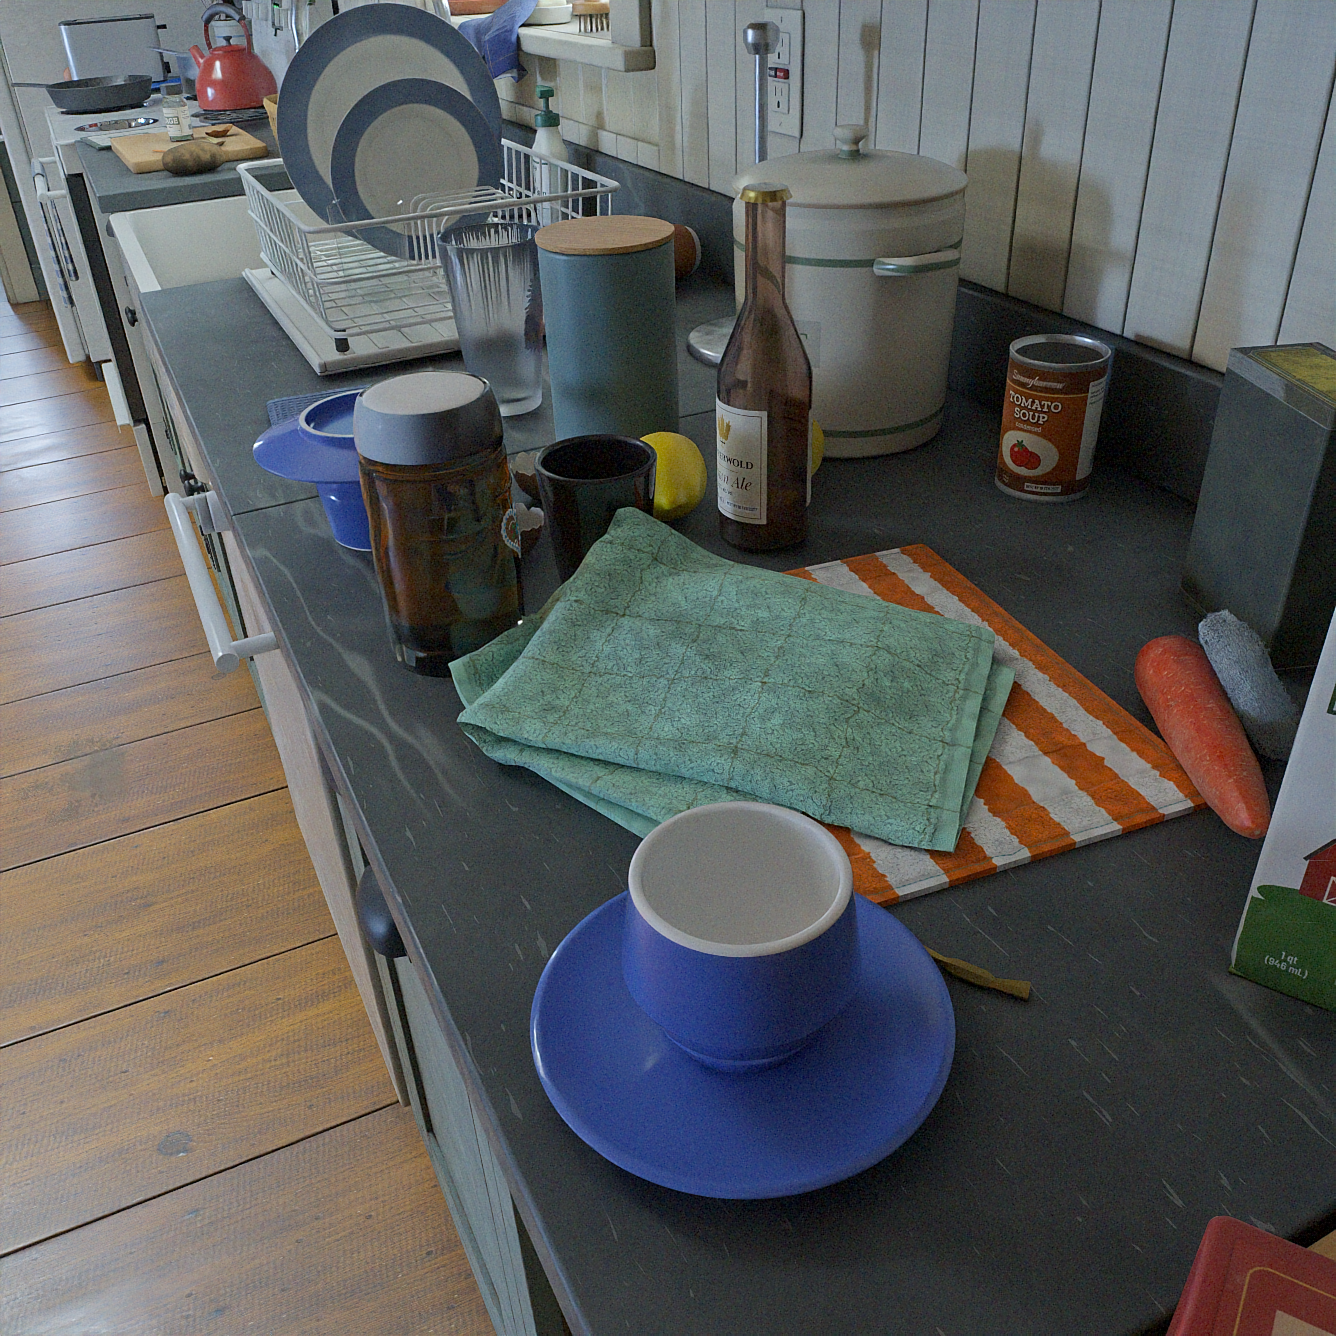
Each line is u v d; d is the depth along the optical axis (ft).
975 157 3.189
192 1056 5.254
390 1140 4.862
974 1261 1.261
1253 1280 0.816
